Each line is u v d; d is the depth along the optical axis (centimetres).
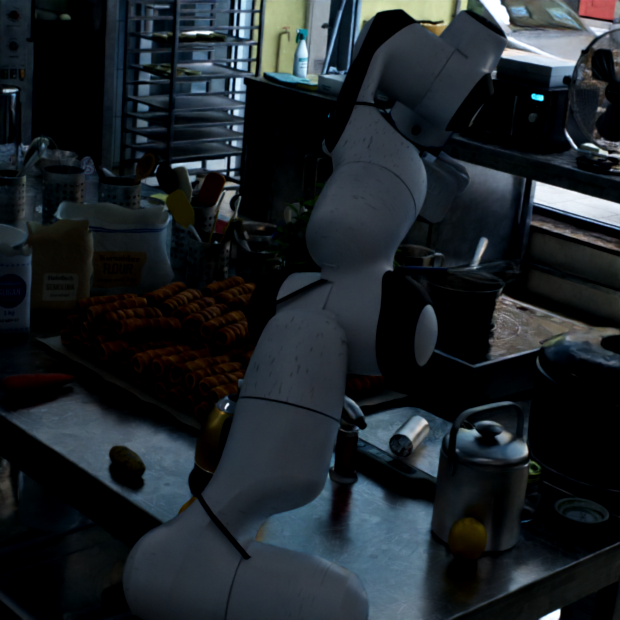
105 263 326.7
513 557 218.6
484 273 310.7
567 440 245.3
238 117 771.0
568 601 223.5
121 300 287.8
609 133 549.3
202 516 132.5
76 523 353.0
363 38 166.1
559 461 247.7
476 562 215.8
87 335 287.7
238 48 823.5
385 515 229.1
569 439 245.0
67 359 287.5
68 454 241.7
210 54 781.1
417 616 198.3
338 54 767.8
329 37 769.8
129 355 276.8
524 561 217.6
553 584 215.9
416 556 216.0
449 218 617.0
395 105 180.2
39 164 448.1
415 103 167.5
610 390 238.3
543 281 655.3
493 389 281.7
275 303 144.5
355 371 145.6
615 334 258.5
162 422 259.3
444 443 219.6
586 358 245.2
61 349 292.5
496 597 205.9
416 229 615.4
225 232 339.4
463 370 277.0
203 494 134.8
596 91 544.3
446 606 201.8
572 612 319.2
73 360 285.4
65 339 294.8
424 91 165.8
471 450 215.6
